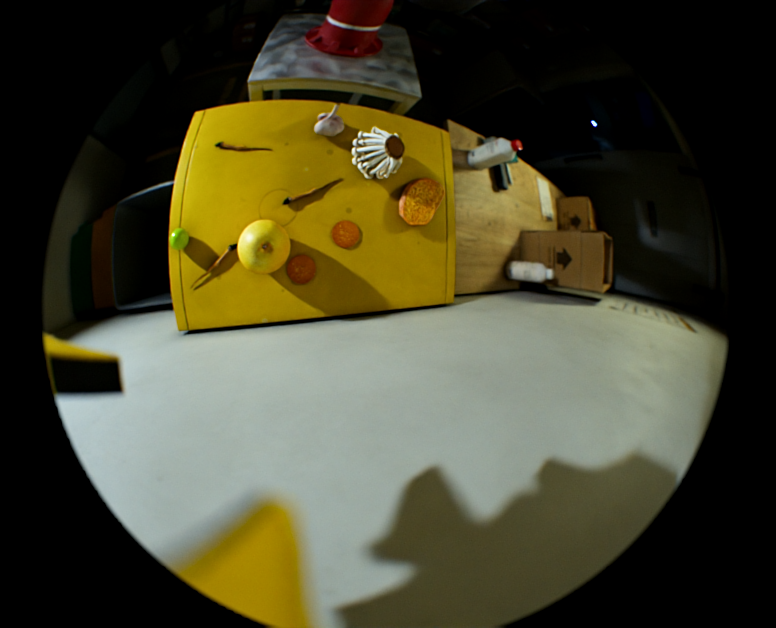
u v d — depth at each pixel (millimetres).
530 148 2055
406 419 139
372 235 392
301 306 362
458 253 611
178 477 50
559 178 1100
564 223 849
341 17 128
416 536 53
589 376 151
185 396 126
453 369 209
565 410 117
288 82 248
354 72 280
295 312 359
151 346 203
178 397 121
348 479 87
